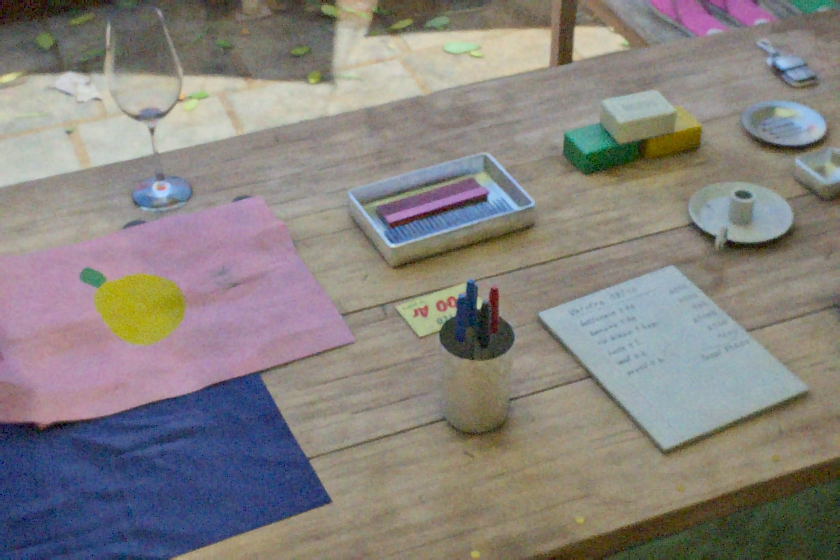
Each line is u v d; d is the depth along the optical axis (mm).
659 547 1223
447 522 1189
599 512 1197
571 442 1265
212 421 1289
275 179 1610
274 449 1260
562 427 1280
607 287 1445
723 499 1217
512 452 1255
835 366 1344
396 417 1293
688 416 1279
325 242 1511
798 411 1294
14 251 1503
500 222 1503
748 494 1228
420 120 1710
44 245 1512
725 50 1844
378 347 1372
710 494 1212
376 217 1542
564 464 1243
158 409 1302
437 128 1695
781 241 1506
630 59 1827
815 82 1769
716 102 1738
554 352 1364
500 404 1260
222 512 1199
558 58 2957
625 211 1552
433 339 1381
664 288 1429
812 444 1260
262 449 1260
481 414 1256
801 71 1774
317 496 1213
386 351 1368
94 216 1554
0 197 1585
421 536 1177
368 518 1194
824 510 1292
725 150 1650
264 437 1272
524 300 1429
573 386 1324
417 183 1575
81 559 1159
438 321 1399
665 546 1226
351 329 1395
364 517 1195
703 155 1642
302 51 3683
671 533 1224
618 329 1378
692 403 1292
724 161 1631
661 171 1616
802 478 1246
